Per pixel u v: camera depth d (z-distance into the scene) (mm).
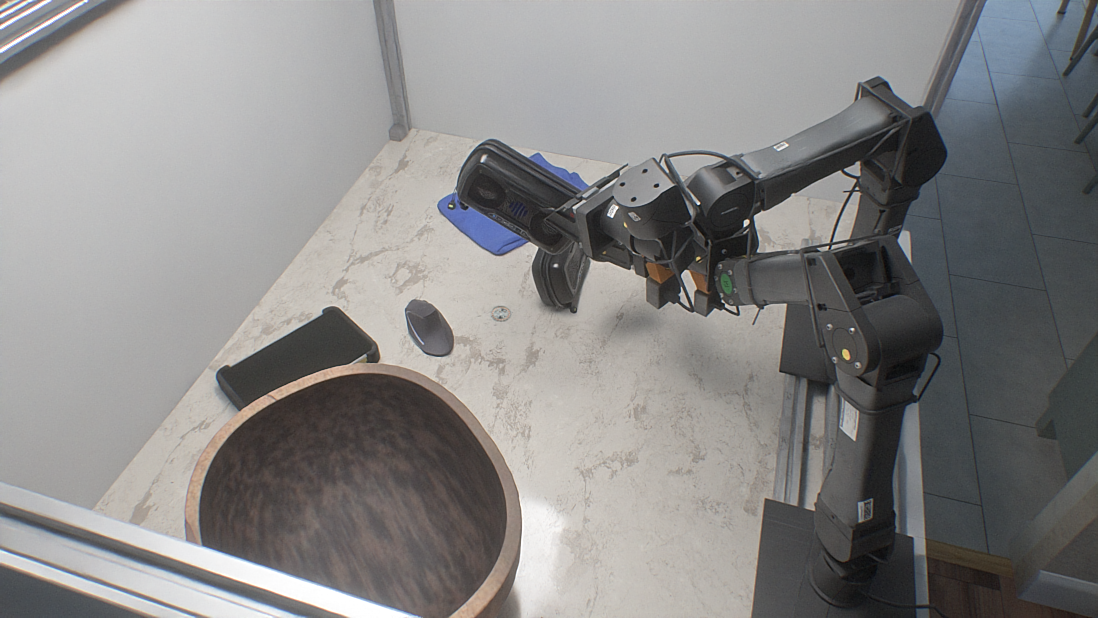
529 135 1633
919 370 724
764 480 1071
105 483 1062
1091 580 1685
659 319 1293
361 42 1481
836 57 1319
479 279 1366
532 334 1271
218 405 1172
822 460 1093
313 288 1354
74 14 827
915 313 705
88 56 890
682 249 857
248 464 956
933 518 1931
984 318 2419
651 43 1404
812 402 1166
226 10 1097
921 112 838
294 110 1311
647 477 1076
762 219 1479
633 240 892
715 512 1037
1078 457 1861
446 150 1656
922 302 711
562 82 1518
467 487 978
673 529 1019
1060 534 1655
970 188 2898
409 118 1692
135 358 1067
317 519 1004
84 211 930
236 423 924
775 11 1297
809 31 1303
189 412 1164
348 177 1542
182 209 1095
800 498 1051
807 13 1283
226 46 1113
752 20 1319
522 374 1210
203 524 851
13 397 889
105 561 358
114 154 956
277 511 984
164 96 1016
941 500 1967
